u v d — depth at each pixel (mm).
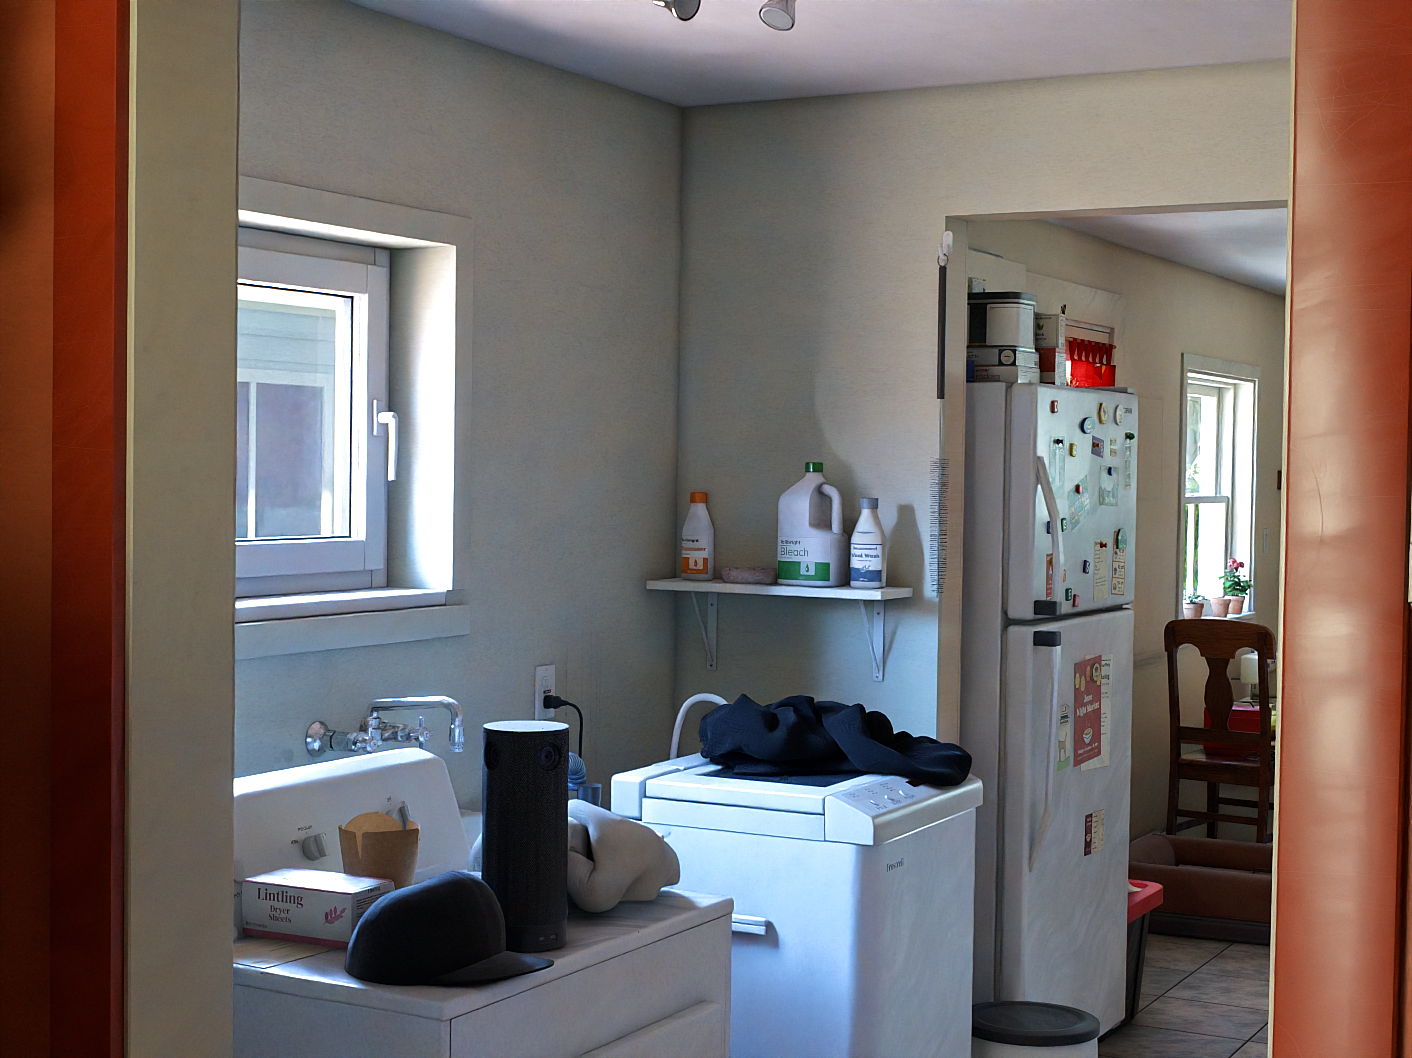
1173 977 6332
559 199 4402
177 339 1733
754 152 4756
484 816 2590
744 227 4772
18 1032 1769
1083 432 4997
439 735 4083
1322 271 1215
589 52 4213
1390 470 1199
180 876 1753
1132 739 7968
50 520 1739
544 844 2569
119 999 1703
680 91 4641
